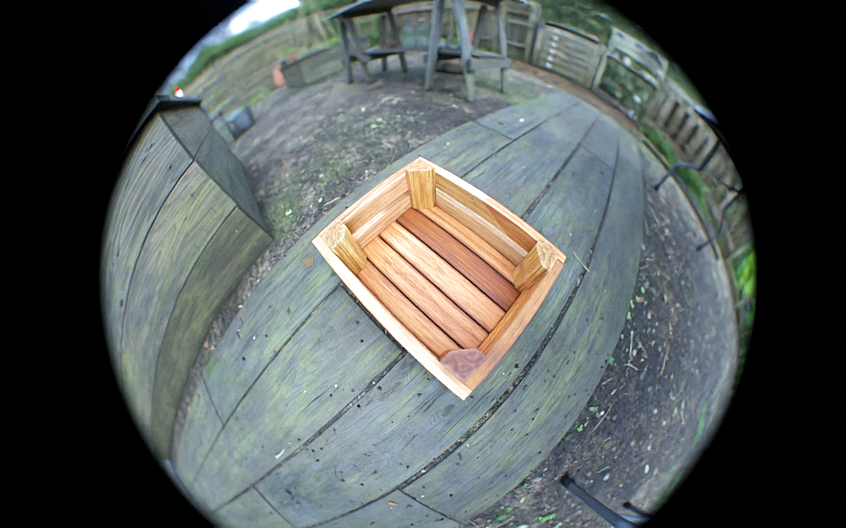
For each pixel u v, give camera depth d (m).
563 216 0.533
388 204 0.449
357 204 0.390
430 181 0.427
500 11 0.351
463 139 0.676
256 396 0.373
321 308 0.463
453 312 0.423
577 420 0.331
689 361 0.283
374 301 0.317
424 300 0.435
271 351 0.424
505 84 0.863
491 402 0.373
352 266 0.424
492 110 0.802
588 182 0.596
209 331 0.439
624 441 0.261
